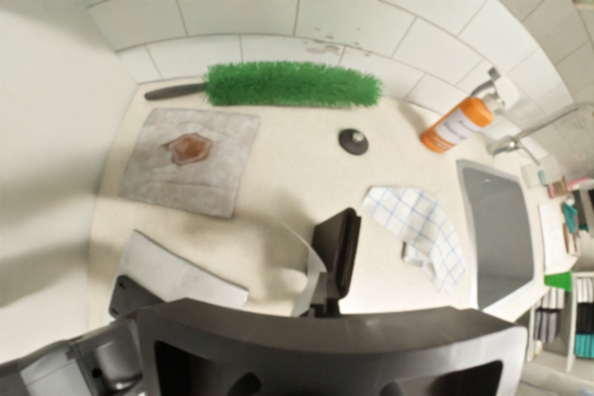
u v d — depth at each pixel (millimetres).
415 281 285
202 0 168
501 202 525
